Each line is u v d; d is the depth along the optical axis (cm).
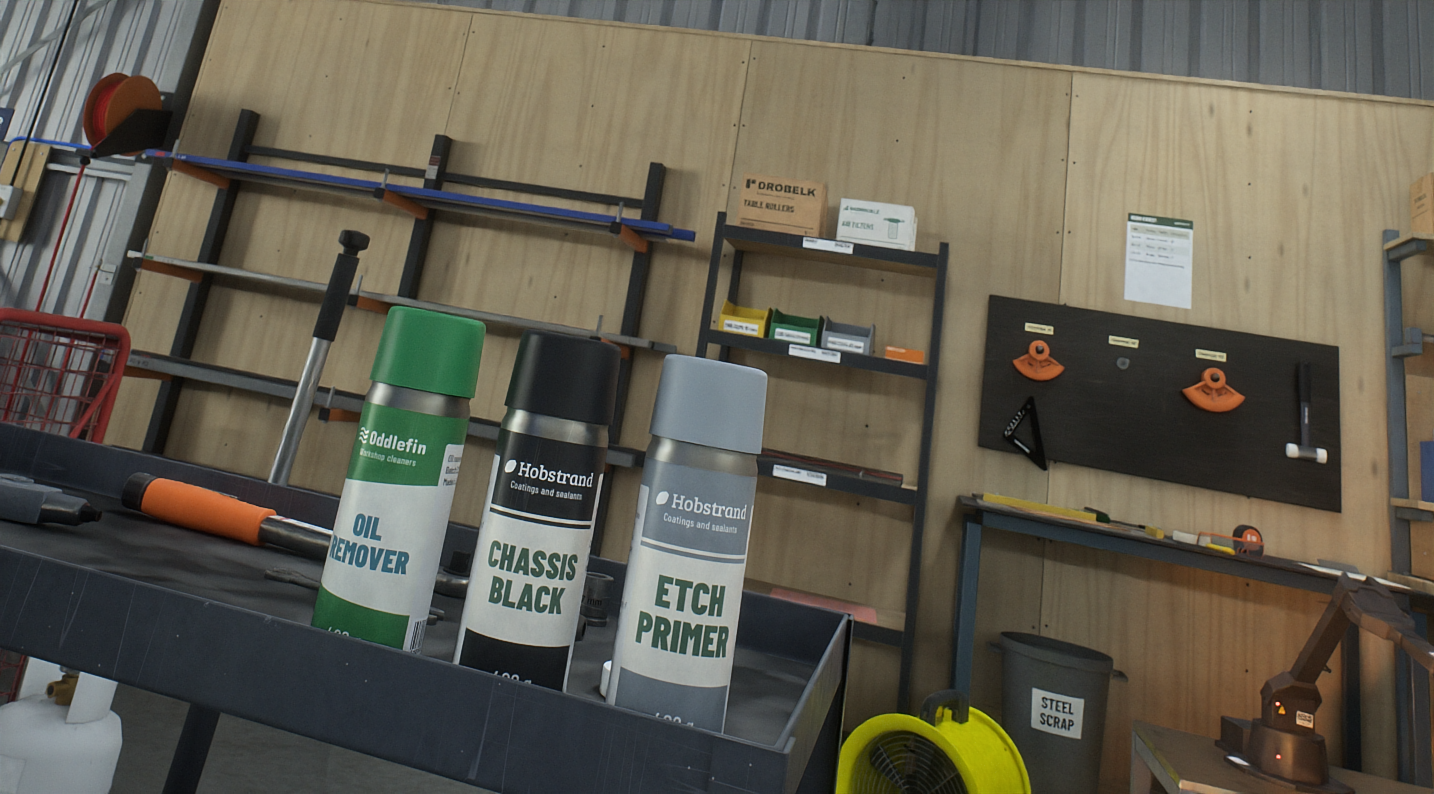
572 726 56.5
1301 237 389.6
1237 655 353.4
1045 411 386.6
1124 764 350.2
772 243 381.6
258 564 96.8
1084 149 415.1
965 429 391.8
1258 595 357.5
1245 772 216.1
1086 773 317.1
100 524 101.3
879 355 406.1
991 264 408.4
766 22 490.2
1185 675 354.5
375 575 65.4
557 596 63.9
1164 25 450.9
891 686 370.6
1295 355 376.1
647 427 415.0
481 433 390.1
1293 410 370.9
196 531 106.3
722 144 445.3
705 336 376.3
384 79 487.5
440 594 98.4
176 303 472.6
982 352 399.1
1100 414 382.6
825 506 393.1
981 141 424.0
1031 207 412.1
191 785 160.2
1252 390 375.4
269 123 492.3
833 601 368.2
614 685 61.7
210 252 469.0
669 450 64.5
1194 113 411.1
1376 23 436.1
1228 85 411.0
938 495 386.7
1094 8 458.9
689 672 60.4
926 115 431.8
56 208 535.3
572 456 65.9
